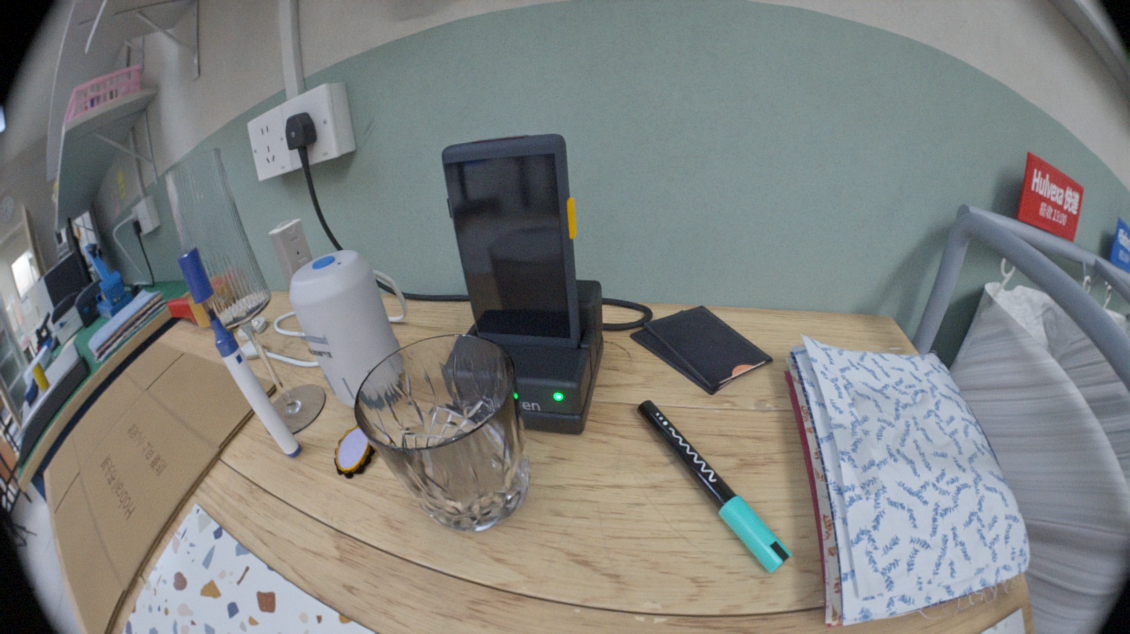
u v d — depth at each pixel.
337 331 0.218
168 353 0.351
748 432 0.237
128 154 0.429
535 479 0.221
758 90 0.263
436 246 0.410
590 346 0.254
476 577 0.165
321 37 0.287
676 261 0.366
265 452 0.230
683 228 0.347
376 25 0.279
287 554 0.159
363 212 0.404
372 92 0.322
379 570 0.163
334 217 0.416
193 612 0.095
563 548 0.180
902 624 0.098
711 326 0.333
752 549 0.159
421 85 0.313
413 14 0.271
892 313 0.337
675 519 0.189
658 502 0.200
